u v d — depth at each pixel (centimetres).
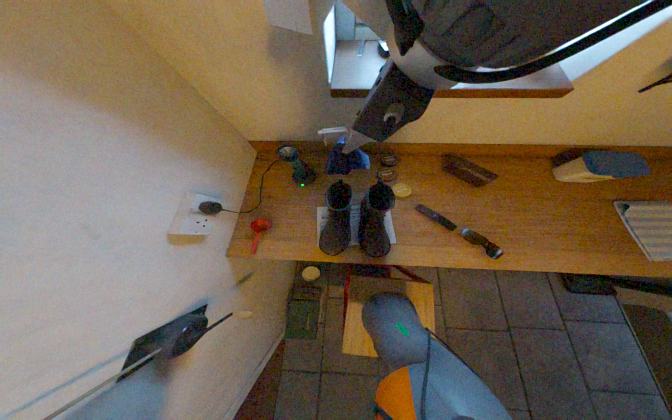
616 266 49.1
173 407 39.5
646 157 61.4
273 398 105.4
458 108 43.5
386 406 25.9
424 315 61.3
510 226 54.3
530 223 54.5
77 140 23.5
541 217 55.1
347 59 40.9
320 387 107.2
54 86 21.5
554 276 125.9
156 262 34.2
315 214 57.8
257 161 66.8
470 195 58.9
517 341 112.3
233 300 59.2
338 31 42.4
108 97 26.3
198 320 39.3
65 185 22.7
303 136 58.8
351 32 42.5
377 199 54.2
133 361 30.9
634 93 37.3
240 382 66.2
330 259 52.2
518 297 121.6
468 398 25.4
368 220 46.3
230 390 60.2
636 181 58.8
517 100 40.3
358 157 24.8
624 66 31.7
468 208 57.0
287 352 113.9
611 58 30.7
